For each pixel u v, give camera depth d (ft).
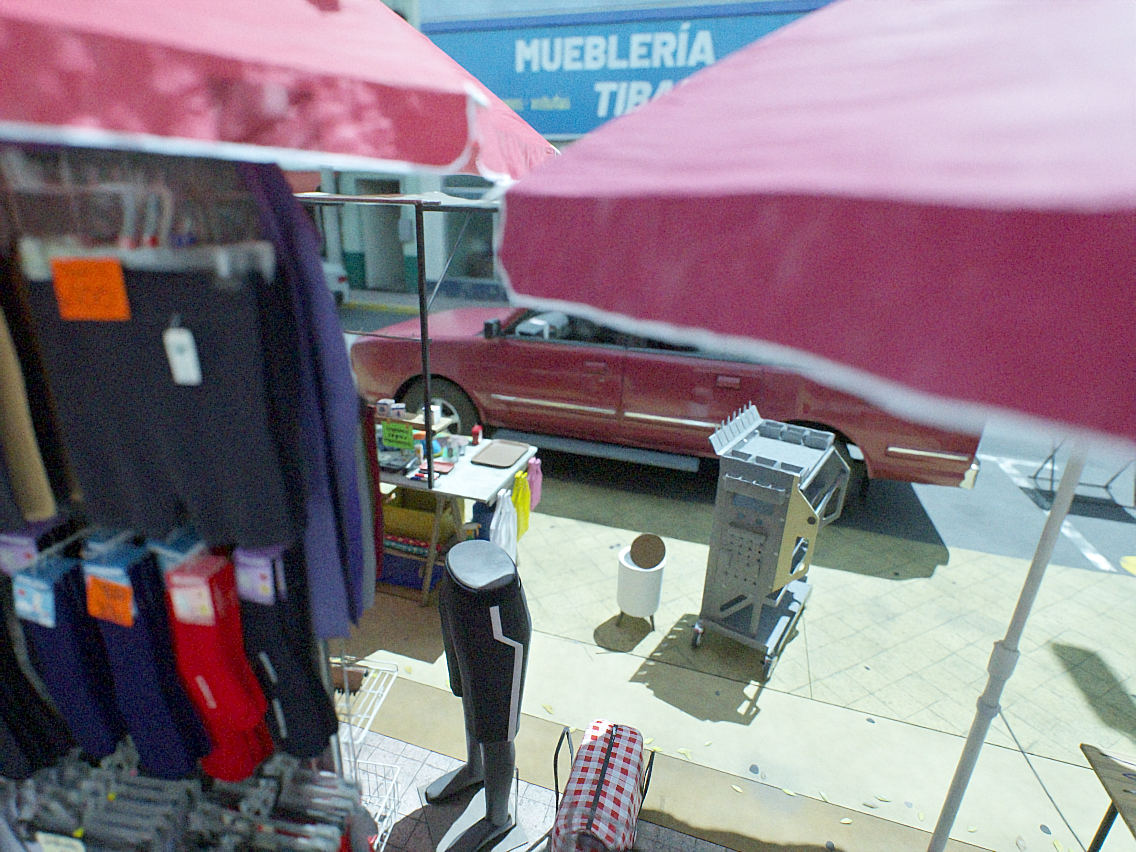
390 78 2.456
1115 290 1.043
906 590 11.509
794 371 12.795
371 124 2.419
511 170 4.235
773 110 2.013
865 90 1.815
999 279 1.199
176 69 2.038
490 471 10.105
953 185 1.267
